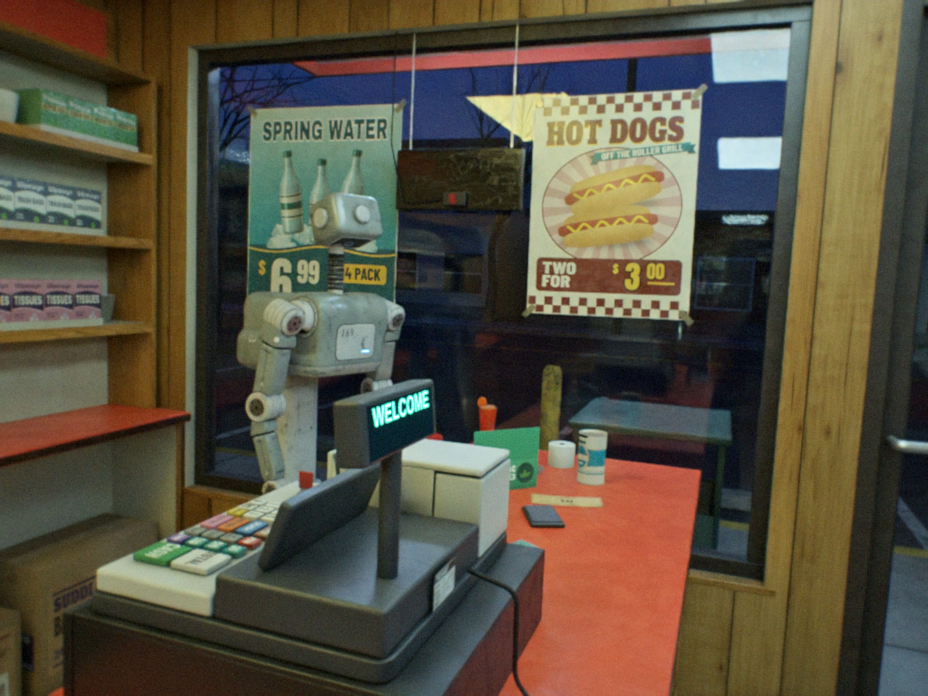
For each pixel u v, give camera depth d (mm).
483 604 830
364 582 710
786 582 1871
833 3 1738
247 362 1837
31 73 2173
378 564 722
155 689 734
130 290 2462
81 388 2427
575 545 1317
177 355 2489
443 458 943
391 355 2007
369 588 697
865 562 1801
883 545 1831
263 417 1685
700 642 1957
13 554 2132
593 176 2031
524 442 1649
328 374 1758
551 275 2093
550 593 1110
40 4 2162
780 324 1872
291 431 1905
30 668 2075
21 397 2220
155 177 2406
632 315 2022
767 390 1894
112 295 2394
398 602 676
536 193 2090
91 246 2423
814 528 1839
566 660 915
